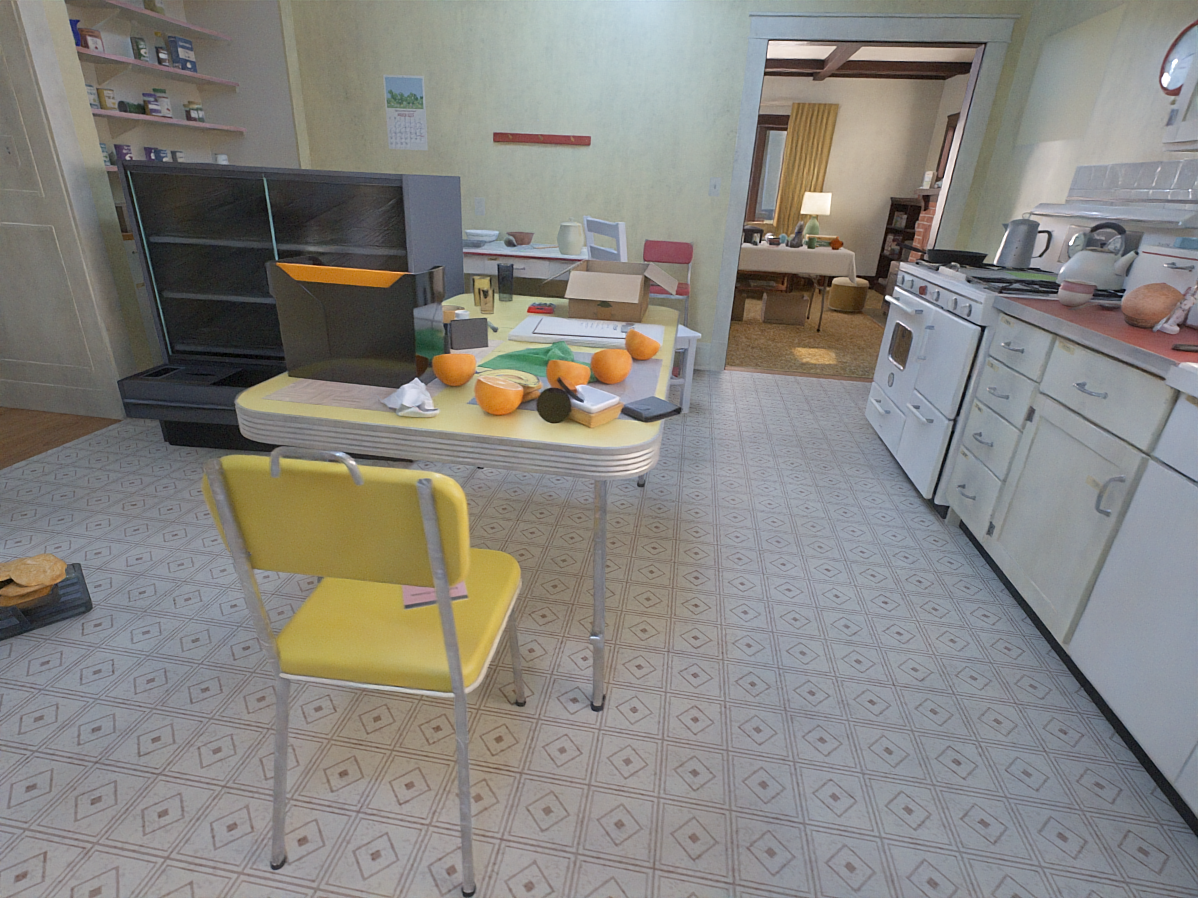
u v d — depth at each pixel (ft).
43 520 7.343
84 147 9.138
